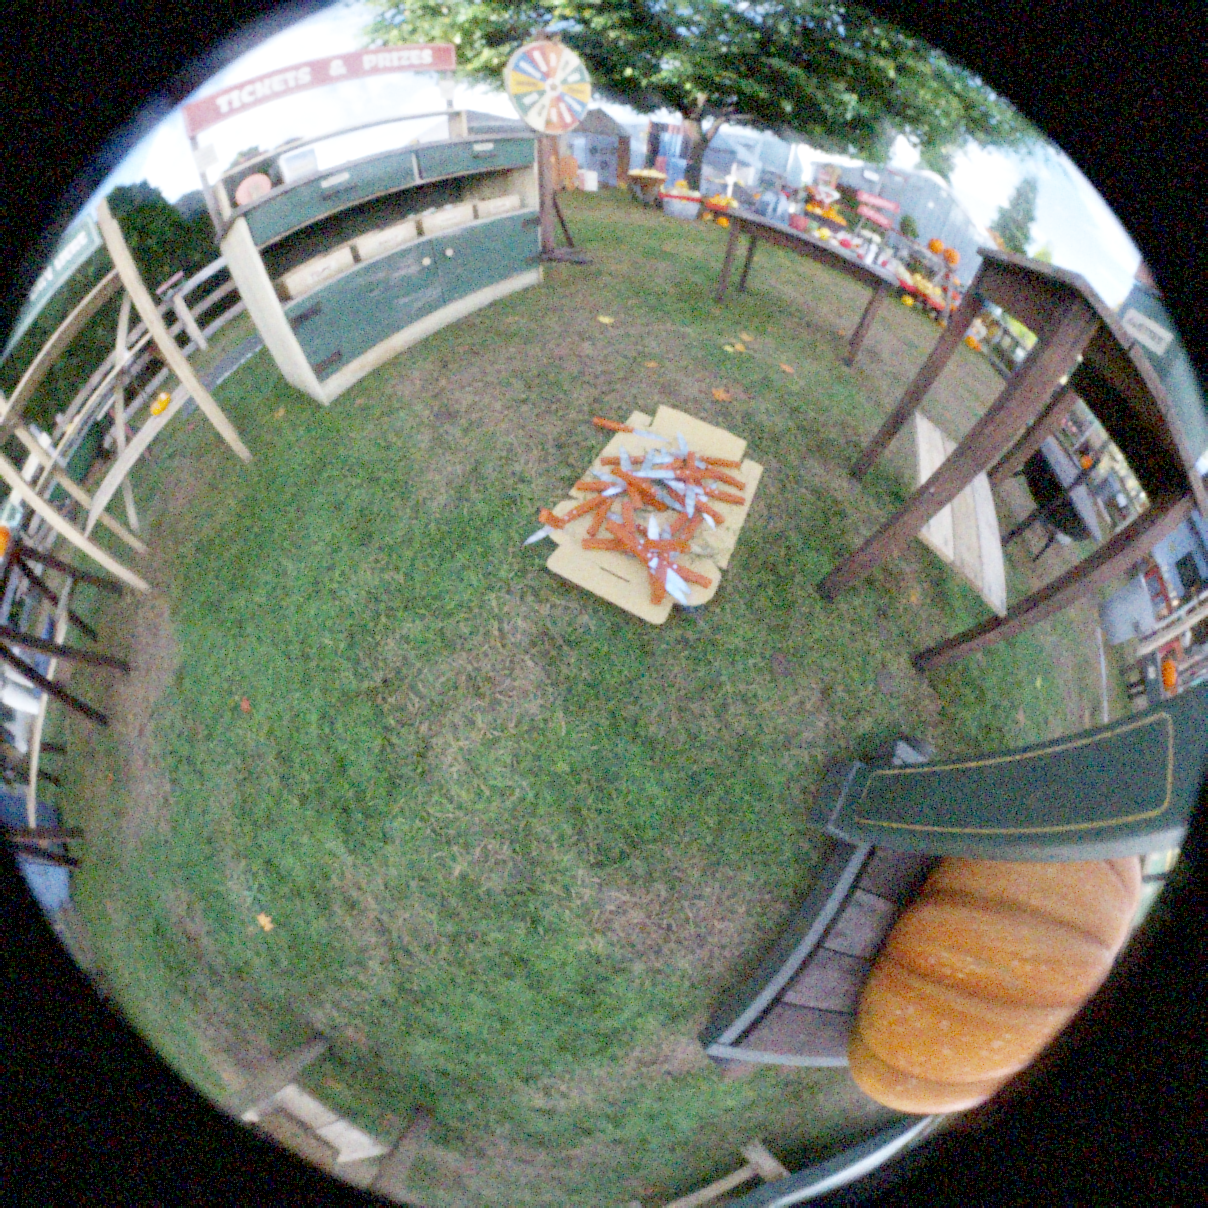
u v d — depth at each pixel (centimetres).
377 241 76.5
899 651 69.9
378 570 75.3
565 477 87.4
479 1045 30.9
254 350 153.4
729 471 89.9
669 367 112.0
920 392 59.4
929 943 19.4
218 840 42.4
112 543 79.1
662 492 86.3
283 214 38.4
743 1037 26.2
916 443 60.0
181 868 33.0
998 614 42.0
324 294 73.3
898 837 29.4
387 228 85.7
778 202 89.0
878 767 42.6
